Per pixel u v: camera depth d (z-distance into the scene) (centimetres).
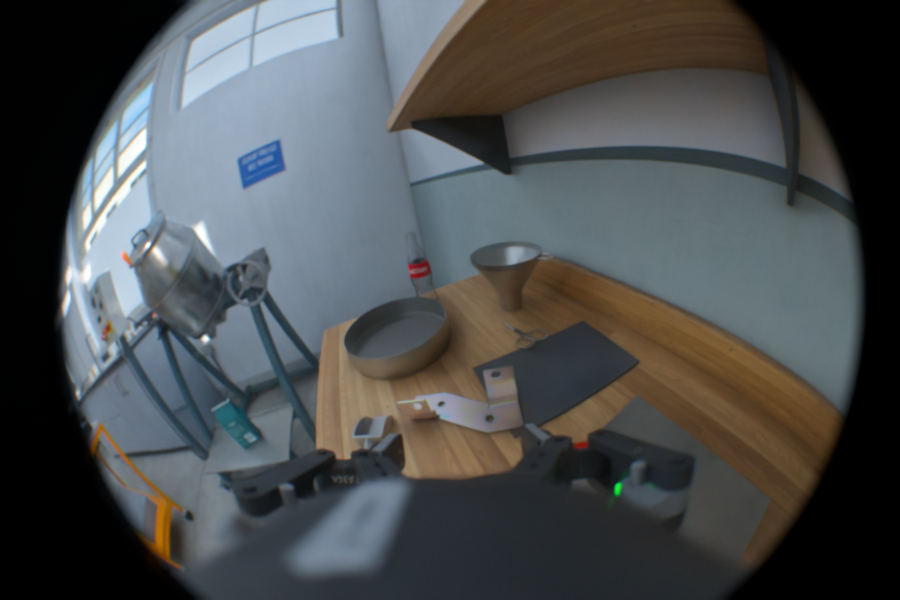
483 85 28.6
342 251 146.9
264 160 103.2
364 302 164.8
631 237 34.2
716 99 11.2
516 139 50.0
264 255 85.2
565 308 47.6
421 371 39.3
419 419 30.6
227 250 110.2
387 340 49.1
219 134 79.5
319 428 30.2
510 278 43.7
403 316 54.4
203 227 96.1
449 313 54.4
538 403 29.2
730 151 13.4
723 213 18.0
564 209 46.3
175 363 65.2
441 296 62.6
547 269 55.1
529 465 6.3
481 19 11.5
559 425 25.9
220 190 95.0
